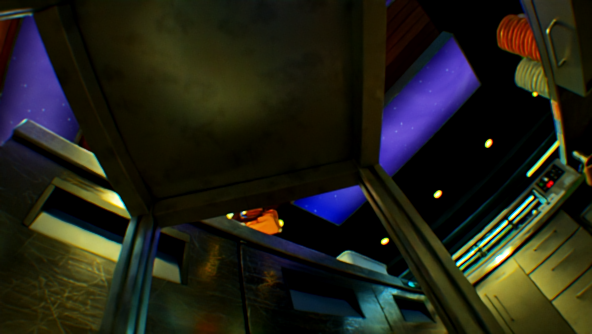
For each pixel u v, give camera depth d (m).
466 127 3.705
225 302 0.526
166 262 0.525
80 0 0.246
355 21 0.342
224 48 0.335
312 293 0.815
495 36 2.952
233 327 0.489
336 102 0.423
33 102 1.798
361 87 0.381
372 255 4.917
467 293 0.258
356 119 0.431
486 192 4.378
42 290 0.284
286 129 0.428
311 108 0.418
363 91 0.381
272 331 0.545
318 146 0.461
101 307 0.337
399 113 2.900
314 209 3.388
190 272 0.524
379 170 0.454
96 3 0.255
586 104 0.880
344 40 0.370
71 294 0.315
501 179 4.266
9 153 0.371
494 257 1.688
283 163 0.462
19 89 1.694
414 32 2.689
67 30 0.238
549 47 0.604
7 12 0.151
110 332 0.242
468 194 4.697
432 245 0.319
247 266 0.661
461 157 4.044
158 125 0.368
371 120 0.412
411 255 0.326
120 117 0.344
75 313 0.300
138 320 0.278
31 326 0.239
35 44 1.570
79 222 0.441
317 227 4.044
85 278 0.351
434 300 0.282
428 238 0.329
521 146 4.234
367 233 4.464
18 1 0.157
